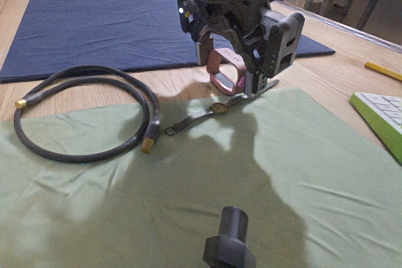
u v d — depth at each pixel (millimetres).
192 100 311
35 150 240
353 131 265
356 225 185
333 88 331
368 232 181
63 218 192
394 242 175
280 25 207
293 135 261
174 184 215
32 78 352
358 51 418
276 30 209
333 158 236
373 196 204
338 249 172
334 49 425
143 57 392
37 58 393
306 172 223
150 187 213
